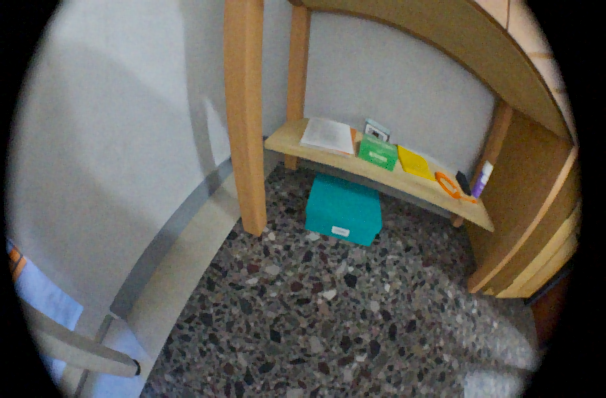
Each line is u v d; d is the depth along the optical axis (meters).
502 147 0.271
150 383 0.138
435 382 0.154
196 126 0.452
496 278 0.228
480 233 0.403
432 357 0.214
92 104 0.111
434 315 0.303
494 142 0.272
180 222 0.464
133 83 0.195
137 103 0.228
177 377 0.185
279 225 0.534
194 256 0.426
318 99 0.622
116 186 0.226
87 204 0.146
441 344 0.230
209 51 0.374
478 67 0.166
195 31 0.286
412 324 0.303
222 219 0.531
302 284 0.407
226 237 0.487
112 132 0.185
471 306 0.272
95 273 0.157
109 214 0.211
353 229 0.470
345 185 0.539
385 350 0.270
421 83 0.413
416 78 0.413
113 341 0.155
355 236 0.484
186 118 0.401
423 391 0.151
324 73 0.551
